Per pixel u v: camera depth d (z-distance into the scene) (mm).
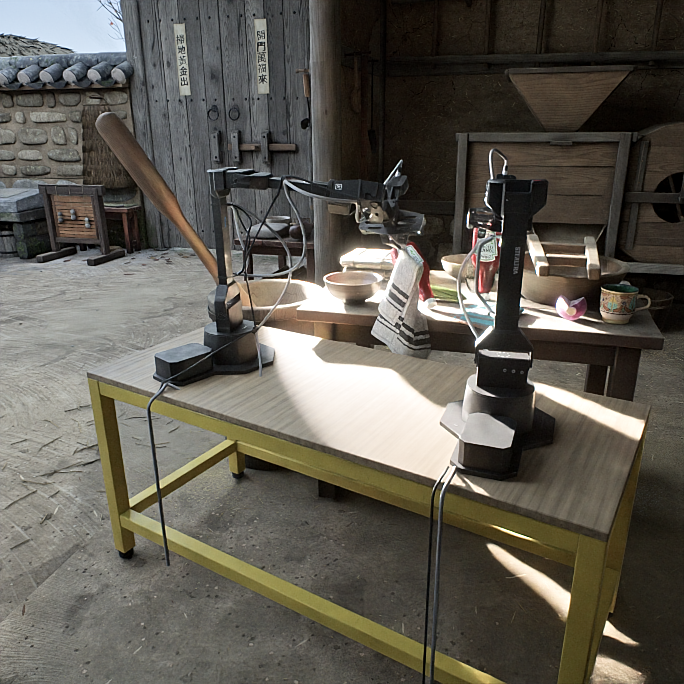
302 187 1290
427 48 3709
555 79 2827
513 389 1098
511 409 1068
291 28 4597
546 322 1492
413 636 1332
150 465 2015
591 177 2996
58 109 5390
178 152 5186
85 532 1684
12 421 2325
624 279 3801
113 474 1487
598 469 995
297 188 1239
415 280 1463
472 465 983
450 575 1511
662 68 3407
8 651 1302
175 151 5191
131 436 2205
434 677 1102
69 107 5353
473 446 972
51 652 1299
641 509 1763
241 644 1315
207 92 4941
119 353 3015
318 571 1528
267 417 1181
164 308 3756
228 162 5094
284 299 2083
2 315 3642
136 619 1384
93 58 5190
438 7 3539
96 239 5060
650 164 2905
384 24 3745
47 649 1306
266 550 1605
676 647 1298
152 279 4473
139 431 2240
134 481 1924
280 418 1177
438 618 1380
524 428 1092
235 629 1354
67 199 5019
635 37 3393
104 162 5283
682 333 3233
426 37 3691
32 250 5214
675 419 2296
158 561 1568
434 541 1635
